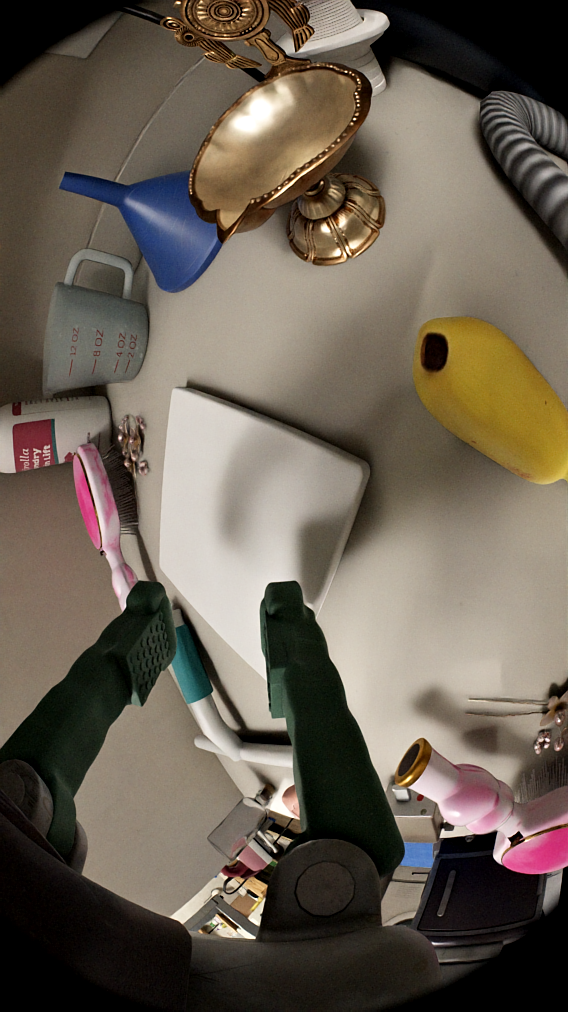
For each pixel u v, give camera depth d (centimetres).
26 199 7.0
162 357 20.3
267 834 195.9
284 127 5.3
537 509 6.9
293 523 12.8
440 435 9.5
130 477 27.5
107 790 18.0
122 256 19.2
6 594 19.3
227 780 29.0
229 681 22.4
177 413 17.1
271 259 12.5
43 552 25.1
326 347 11.9
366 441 11.6
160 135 9.4
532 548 7.2
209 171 6.9
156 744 25.6
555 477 5.1
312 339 12.2
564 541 6.0
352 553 13.0
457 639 9.9
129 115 6.4
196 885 15.7
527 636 7.4
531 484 7.0
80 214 12.7
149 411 22.7
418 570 11.0
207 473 16.1
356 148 7.3
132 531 29.6
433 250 7.4
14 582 20.7
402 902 48.5
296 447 12.0
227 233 6.4
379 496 11.7
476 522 9.0
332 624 14.4
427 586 10.8
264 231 12.3
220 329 15.8
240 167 6.9
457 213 5.9
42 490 27.3
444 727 10.5
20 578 21.5
